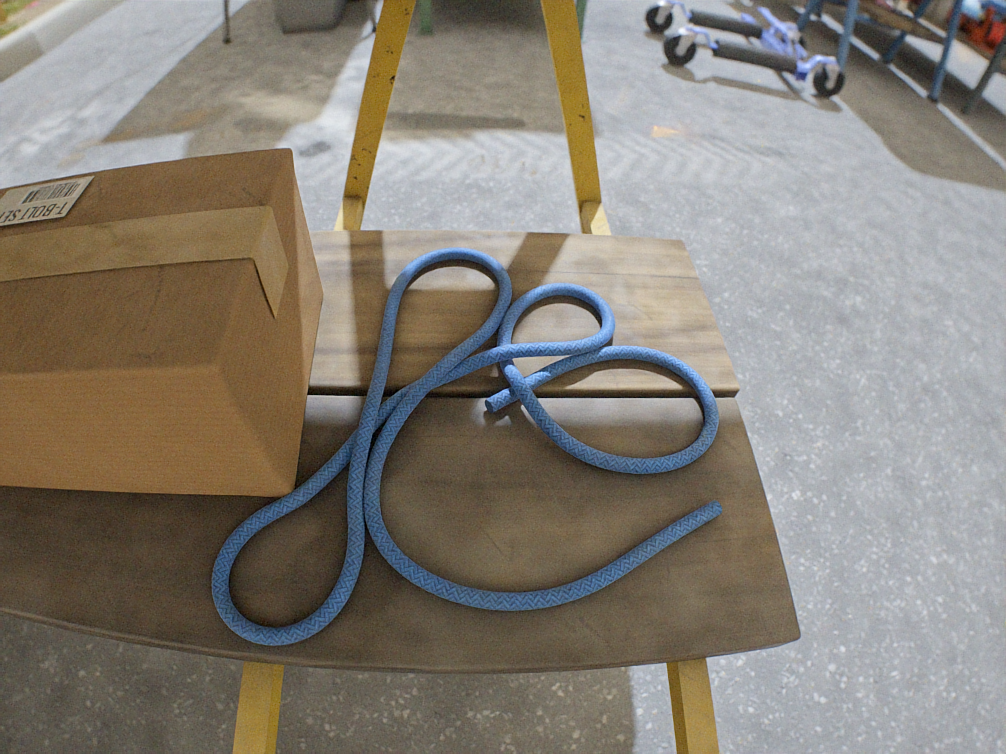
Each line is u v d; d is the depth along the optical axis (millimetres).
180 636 283
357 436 356
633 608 306
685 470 366
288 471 335
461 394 412
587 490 356
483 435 382
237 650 282
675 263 505
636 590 313
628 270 495
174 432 271
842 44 1738
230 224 290
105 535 319
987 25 1633
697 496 353
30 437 269
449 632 297
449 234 519
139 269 267
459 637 295
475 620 301
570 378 415
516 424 388
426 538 333
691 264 505
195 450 288
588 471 365
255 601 301
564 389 410
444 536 334
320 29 1766
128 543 317
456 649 290
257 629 282
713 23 1789
